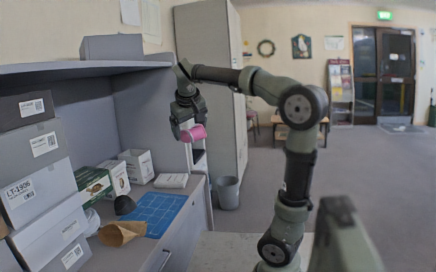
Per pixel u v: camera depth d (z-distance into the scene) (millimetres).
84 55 709
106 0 1096
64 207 505
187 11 1909
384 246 1213
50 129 484
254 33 4396
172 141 1154
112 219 802
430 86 3634
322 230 182
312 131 352
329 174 2403
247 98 4542
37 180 445
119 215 822
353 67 4060
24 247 364
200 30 1929
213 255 695
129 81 1128
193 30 1944
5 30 561
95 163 1043
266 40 4350
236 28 2253
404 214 1468
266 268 443
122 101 1171
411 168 2190
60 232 483
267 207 1937
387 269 1021
